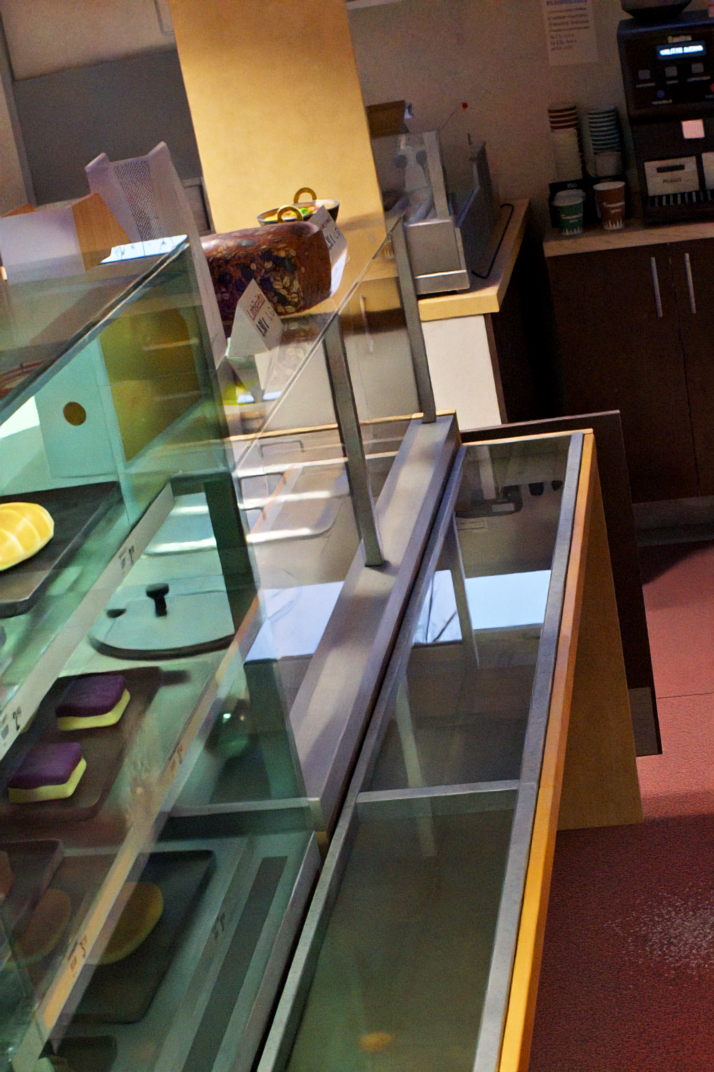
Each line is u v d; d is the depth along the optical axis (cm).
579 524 298.5
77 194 558.4
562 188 511.1
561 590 272.7
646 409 506.8
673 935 335.4
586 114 531.0
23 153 554.2
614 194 485.0
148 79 539.8
